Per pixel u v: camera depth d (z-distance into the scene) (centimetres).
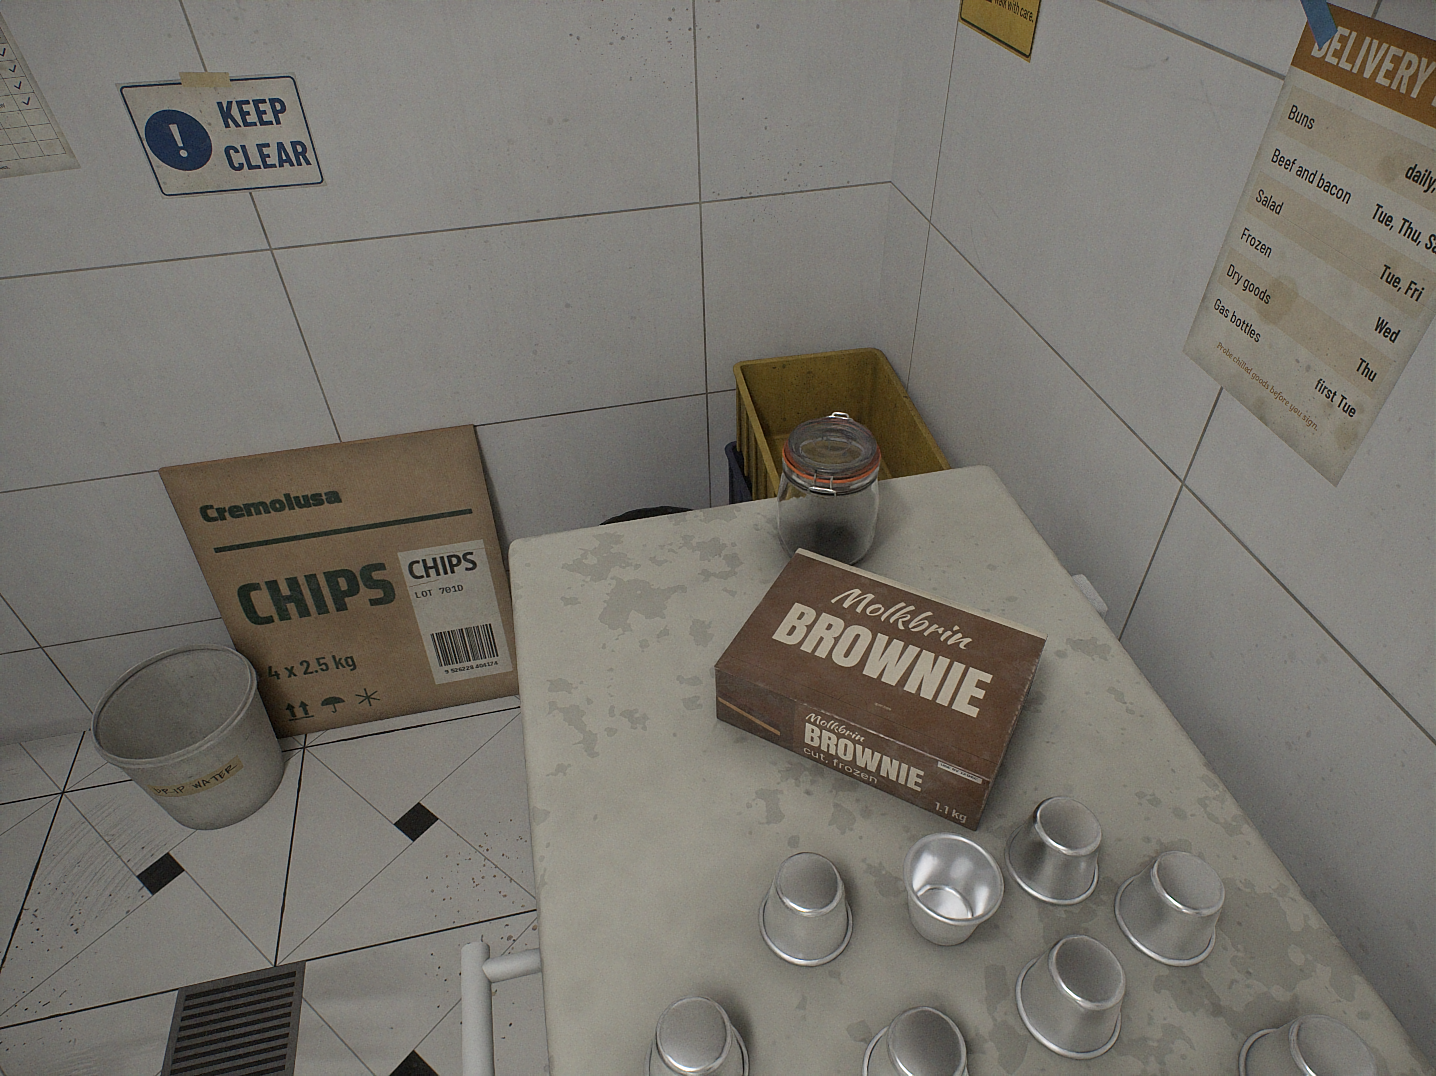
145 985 151.5
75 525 158.6
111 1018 147.7
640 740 81.7
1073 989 59.3
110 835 172.1
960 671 77.0
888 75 139.0
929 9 127.3
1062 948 61.3
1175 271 87.2
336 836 170.9
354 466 160.6
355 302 143.8
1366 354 68.2
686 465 179.2
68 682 180.8
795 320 163.3
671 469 179.0
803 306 161.8
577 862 73.1
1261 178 75.2
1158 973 65.8
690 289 154.9
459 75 126.3
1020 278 115.1
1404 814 71.7
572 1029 63.8
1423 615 67.2
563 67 128.5
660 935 68.6
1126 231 93.3
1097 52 93.2
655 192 142.8
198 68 119.2
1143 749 79.9
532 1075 140.2
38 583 164.5
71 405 144.7
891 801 76.6
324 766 182.4
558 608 93.9
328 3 117.7
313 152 128.5
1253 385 79.7
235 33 117.7
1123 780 77.6
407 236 138.9
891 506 104.8
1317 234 70.7
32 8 111.6
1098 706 83.4
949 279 134.8
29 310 134.1
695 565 98.2
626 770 79.4
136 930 158.4
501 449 167.5
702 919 69.4
